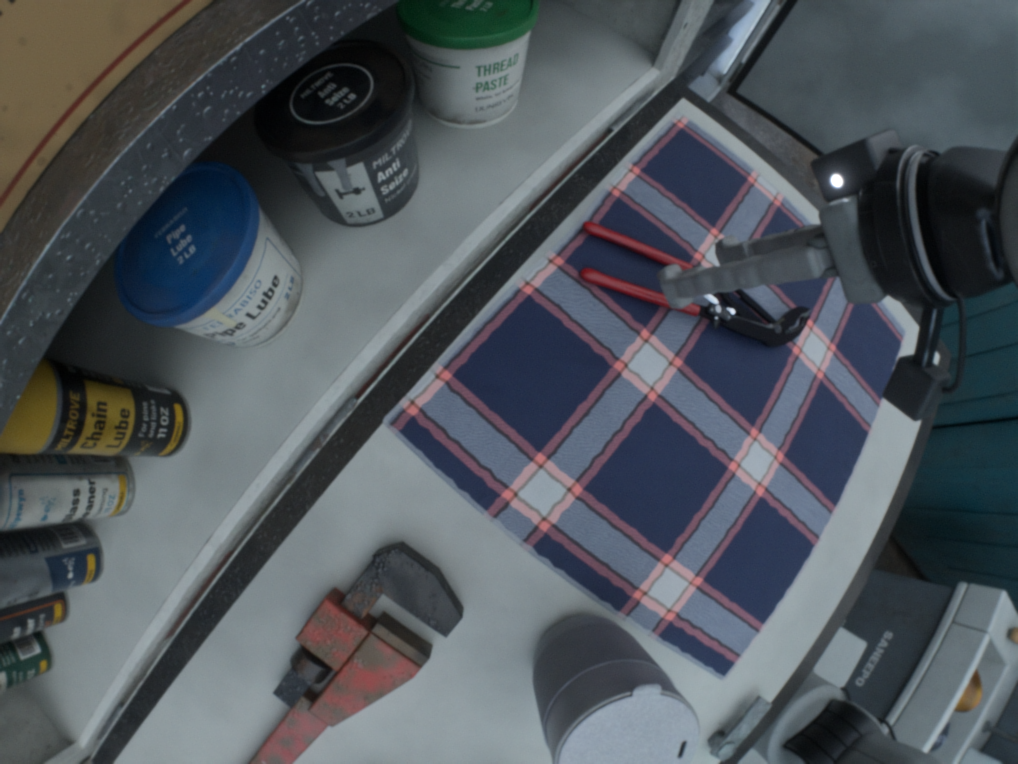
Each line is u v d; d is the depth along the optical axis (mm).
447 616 287
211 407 328
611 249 370
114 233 112
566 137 388
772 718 296
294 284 321
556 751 174
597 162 389
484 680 301
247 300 263
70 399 189
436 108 362
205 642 291
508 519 326
